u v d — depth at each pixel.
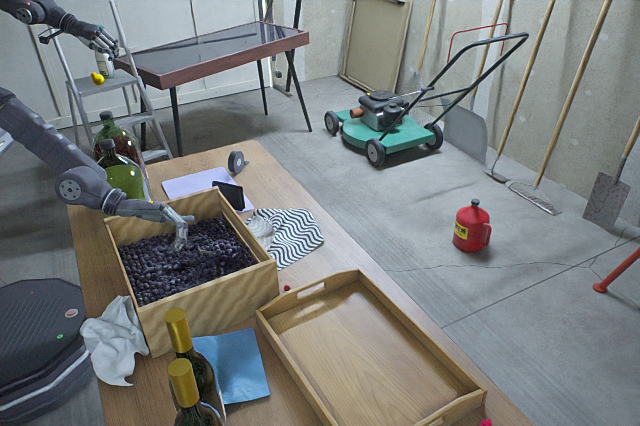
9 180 3.388
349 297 1.284
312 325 1.207
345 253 1.449
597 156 2.841
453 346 1.152
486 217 2.525
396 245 2.670
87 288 1.355
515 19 3.076
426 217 2.879
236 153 1.818
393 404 1.020
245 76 4.605
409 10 3.916
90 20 3.800
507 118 3.364
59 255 2.683
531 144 3.244
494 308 2.264
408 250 2.631
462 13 3.458
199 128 4.012
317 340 1.168
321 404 0.985
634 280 2.390
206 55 3.075
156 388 1.080
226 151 2.017
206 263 1.326
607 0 2.437
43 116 3.973
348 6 4.705
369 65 4.481
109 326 1.150
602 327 2.151
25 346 1.823
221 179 1.821
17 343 1.838
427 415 0.997
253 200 1.703
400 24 3.993
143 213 1.122
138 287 1.265
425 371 1.086
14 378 1.708
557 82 2.937
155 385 1.087
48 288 2.085
